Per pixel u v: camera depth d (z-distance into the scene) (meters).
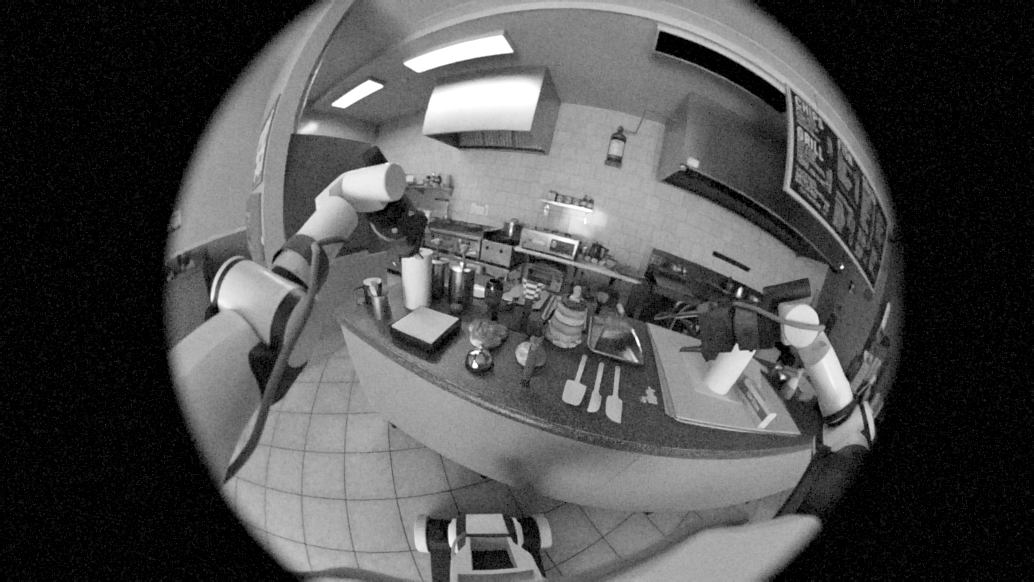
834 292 1.445
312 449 0.591
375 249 2.930
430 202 3.126
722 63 0.452
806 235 1.010
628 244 2.570
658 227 2.378
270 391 0.065
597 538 0.600
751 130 0.926
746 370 0.626
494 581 0.140
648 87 1.249
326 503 0.376
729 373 0.548
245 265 0.076
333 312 0.609
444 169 2.860
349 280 1.335
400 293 0.868
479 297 0.985
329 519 0.307
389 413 0.806
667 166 1.731
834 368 0.089
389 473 0.728
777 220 1.569
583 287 2.649
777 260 1.864
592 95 1.742
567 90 1.752
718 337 0.304
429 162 2.876
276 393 0.081
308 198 0.809
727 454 0.350
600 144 2.207
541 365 0.648
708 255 2.272
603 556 0.492
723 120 1.019
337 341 1.354
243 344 0.057
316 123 1.549
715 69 0.553
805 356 0.161
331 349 1.294
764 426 0.383
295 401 0.771
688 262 2.382
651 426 0.466
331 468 0.571
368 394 0.818
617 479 0.521
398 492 0.651
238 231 0.707
